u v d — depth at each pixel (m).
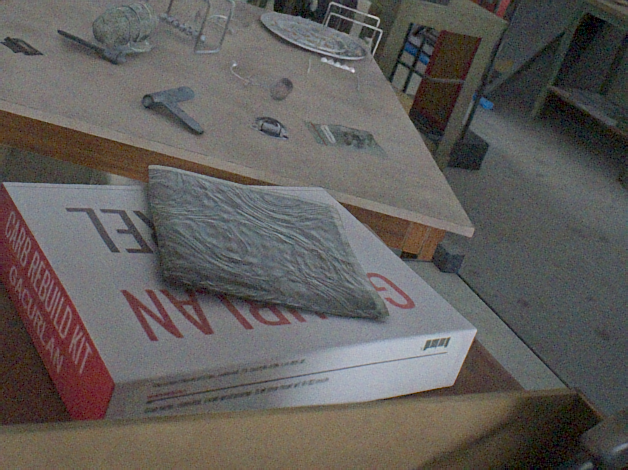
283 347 0.552
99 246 0.590
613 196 5.016
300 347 0.557
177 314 0.552
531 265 3.734
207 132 1.744
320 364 0.565
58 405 0.513
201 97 1.915
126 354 0.498
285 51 2.477
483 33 3.712
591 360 3.136
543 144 5.536
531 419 0.452
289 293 0.604
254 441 0.367
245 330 0.558
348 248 0.690
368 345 0.586
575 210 4.575
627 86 6.154
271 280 0.611
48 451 0.321
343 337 0.583
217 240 0.637
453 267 1.039
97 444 0.330
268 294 0.594
